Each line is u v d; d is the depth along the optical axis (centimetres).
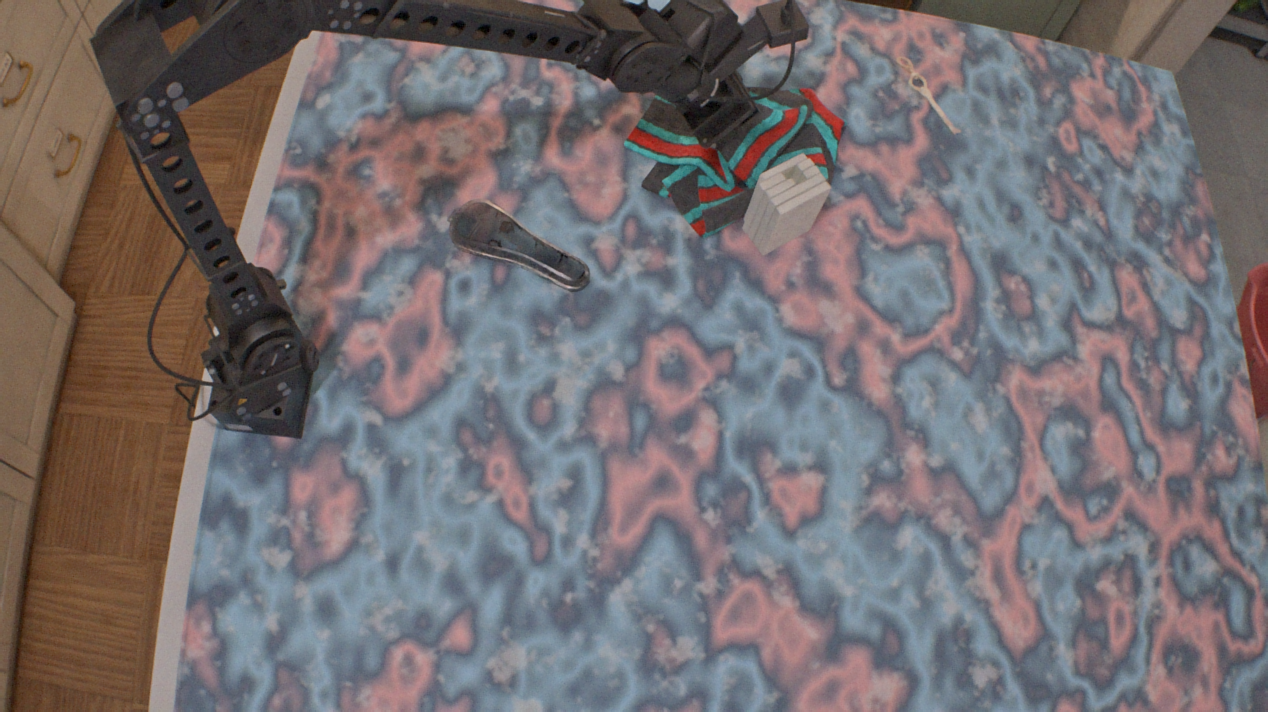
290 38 50.4
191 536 88.5
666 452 96.0
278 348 79.0
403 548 89.9
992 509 96.3
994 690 88.6
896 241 108.2
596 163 108.8
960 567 93.5
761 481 95.6
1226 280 111.4
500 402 96.6
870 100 116.3
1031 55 123.0
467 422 95.5
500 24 65.5
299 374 91.5
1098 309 107.3
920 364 102.2
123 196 199.1
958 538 94.7
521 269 102.7
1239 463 100.8
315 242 102.1
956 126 116.1
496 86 112.2
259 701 82.6
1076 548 95.2
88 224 195.5
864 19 122.0
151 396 181.3
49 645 158.6
